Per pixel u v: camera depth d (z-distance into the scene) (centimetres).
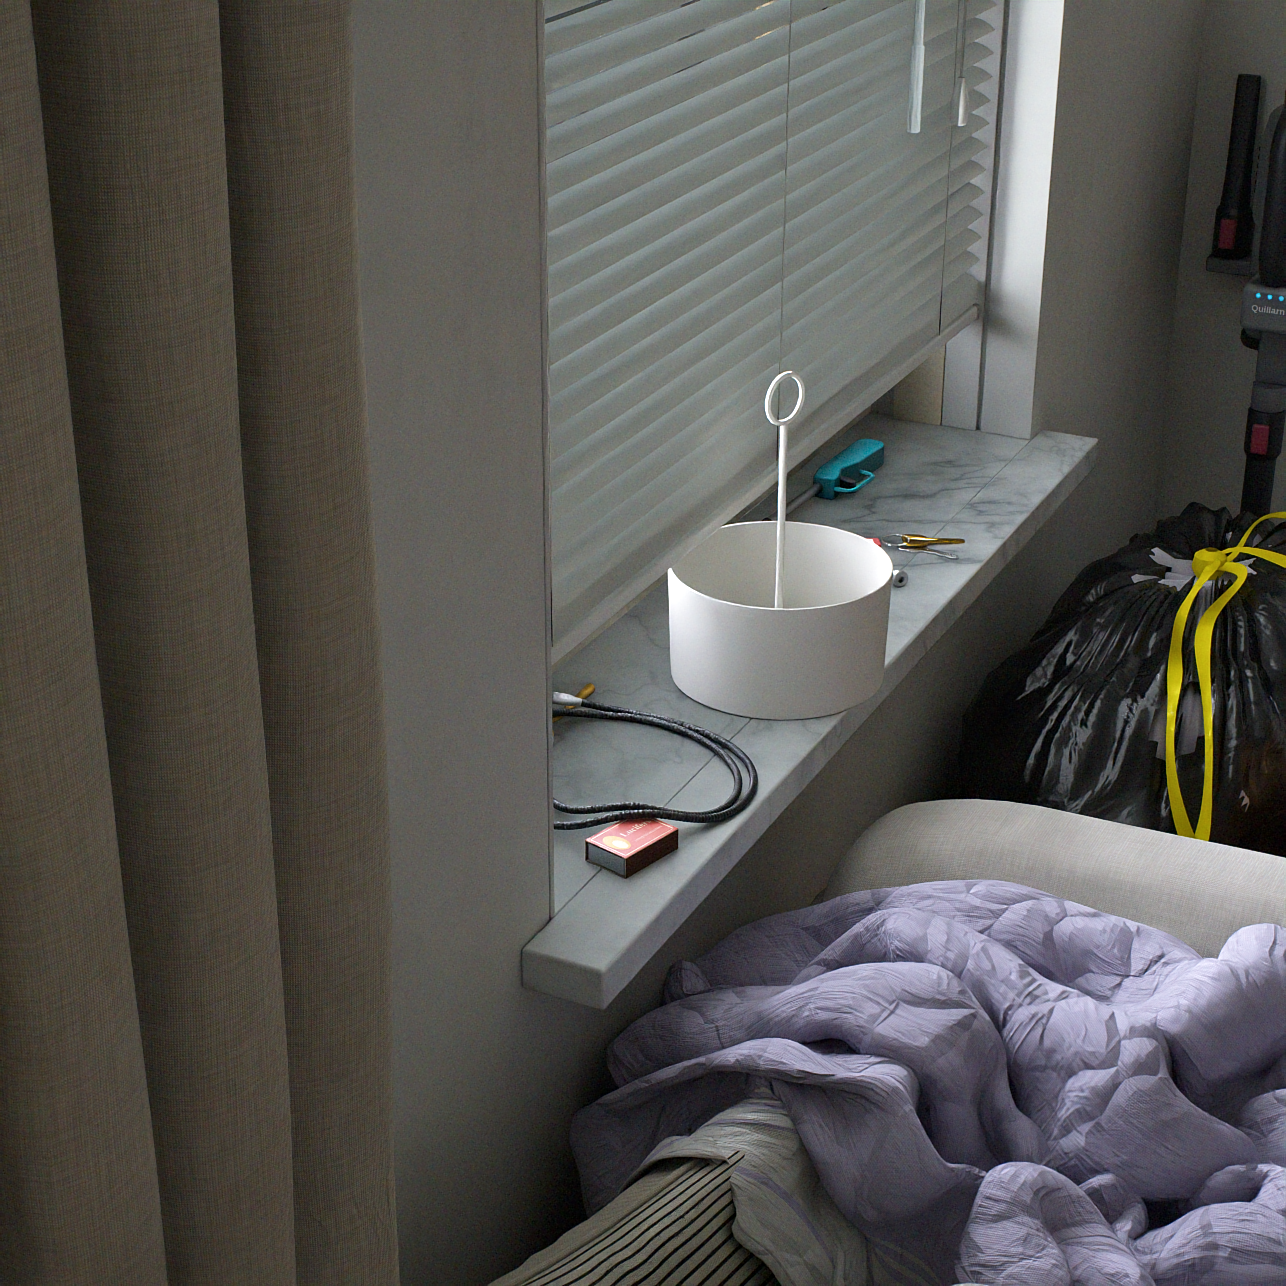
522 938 149.4
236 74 88.4
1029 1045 151.9
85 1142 84.4
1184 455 283.8
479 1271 153.2
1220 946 163.0
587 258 155.3
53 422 74.9
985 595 229.0
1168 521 239.4
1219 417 280.1
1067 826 173.4
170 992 93.8
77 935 81.3
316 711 100.8
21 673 76.2
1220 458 282.0
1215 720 207.6
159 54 78.7
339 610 99.5
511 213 130.3
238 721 90.7
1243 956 154.3
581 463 158.7
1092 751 207.1
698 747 173.9
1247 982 151.9
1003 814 175.4
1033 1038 151.8
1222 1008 151.4
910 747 216.4
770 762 171.8
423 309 123.8
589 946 149.5
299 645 99.0
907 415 237.2
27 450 74.0
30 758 77.5
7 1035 81.7
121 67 78.2
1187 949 159.3
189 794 89.9
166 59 78.9
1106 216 242.4
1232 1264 139.7
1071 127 224.9
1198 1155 146.2
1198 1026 150.8
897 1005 150.7
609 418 160.8
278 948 97.3
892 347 209.6
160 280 81.4
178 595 86.3
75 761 79.2
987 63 220.2
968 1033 150.3
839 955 162.1
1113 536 271.8
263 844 94.3
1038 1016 152.2
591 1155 154.7
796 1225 142.5
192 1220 98.7
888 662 187.0
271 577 97.5
